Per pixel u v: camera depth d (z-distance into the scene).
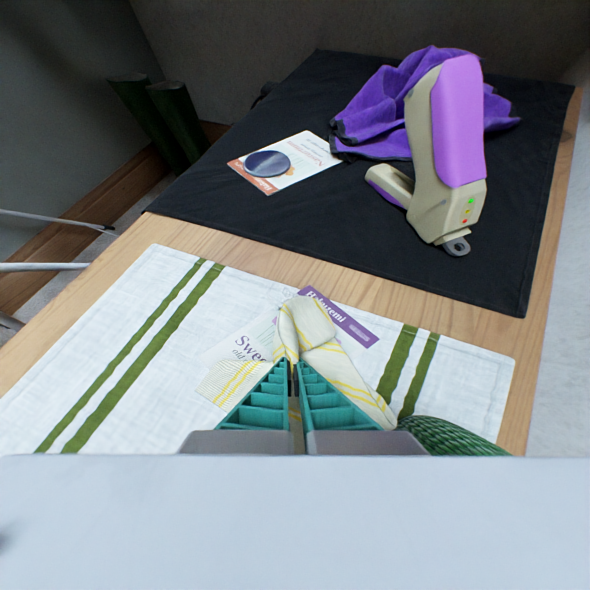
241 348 0.153
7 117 0.495
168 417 0.140
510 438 0.132
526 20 0.389
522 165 0.218
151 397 0.145
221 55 0.612
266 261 0.185
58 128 0.575
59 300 0.176
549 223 0.192
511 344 0.153
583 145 0.279
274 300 0.164
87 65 0.562
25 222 0.616
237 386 0.137
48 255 0.695
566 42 0.397
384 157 0.225
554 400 0.167
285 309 0.125
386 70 0.215
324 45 0.516
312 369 0.098
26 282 0.681
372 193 0.209
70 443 0.136
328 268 0.180
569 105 0.255
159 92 0.521
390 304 0.167
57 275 0.745
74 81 0.556
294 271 0.180
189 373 0.150
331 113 0.260
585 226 0.219
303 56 0.550
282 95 0.273
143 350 0.157
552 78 0.443
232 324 0.163
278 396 0.071
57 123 0.569
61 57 0.518
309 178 0.219
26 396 0.148
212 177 0.221
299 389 0.086
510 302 0.164
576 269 0.204
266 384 0.082
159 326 0.164
